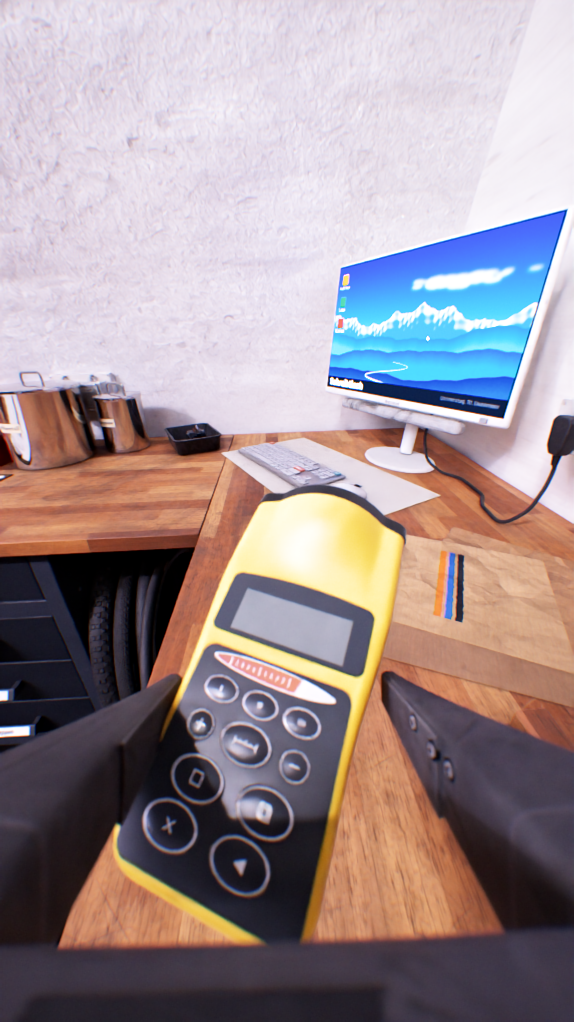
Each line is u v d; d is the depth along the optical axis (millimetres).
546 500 715
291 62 701
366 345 905
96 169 807
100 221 878
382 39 687
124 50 676
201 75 711
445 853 232
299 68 708
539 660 363
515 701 327
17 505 747
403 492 756
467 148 831
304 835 85
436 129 803
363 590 124
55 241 902
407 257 762
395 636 400
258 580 129
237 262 966
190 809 90
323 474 824
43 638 754
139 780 85
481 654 375
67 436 953
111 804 73
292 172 840
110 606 777
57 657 782
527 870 50
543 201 680
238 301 1036
